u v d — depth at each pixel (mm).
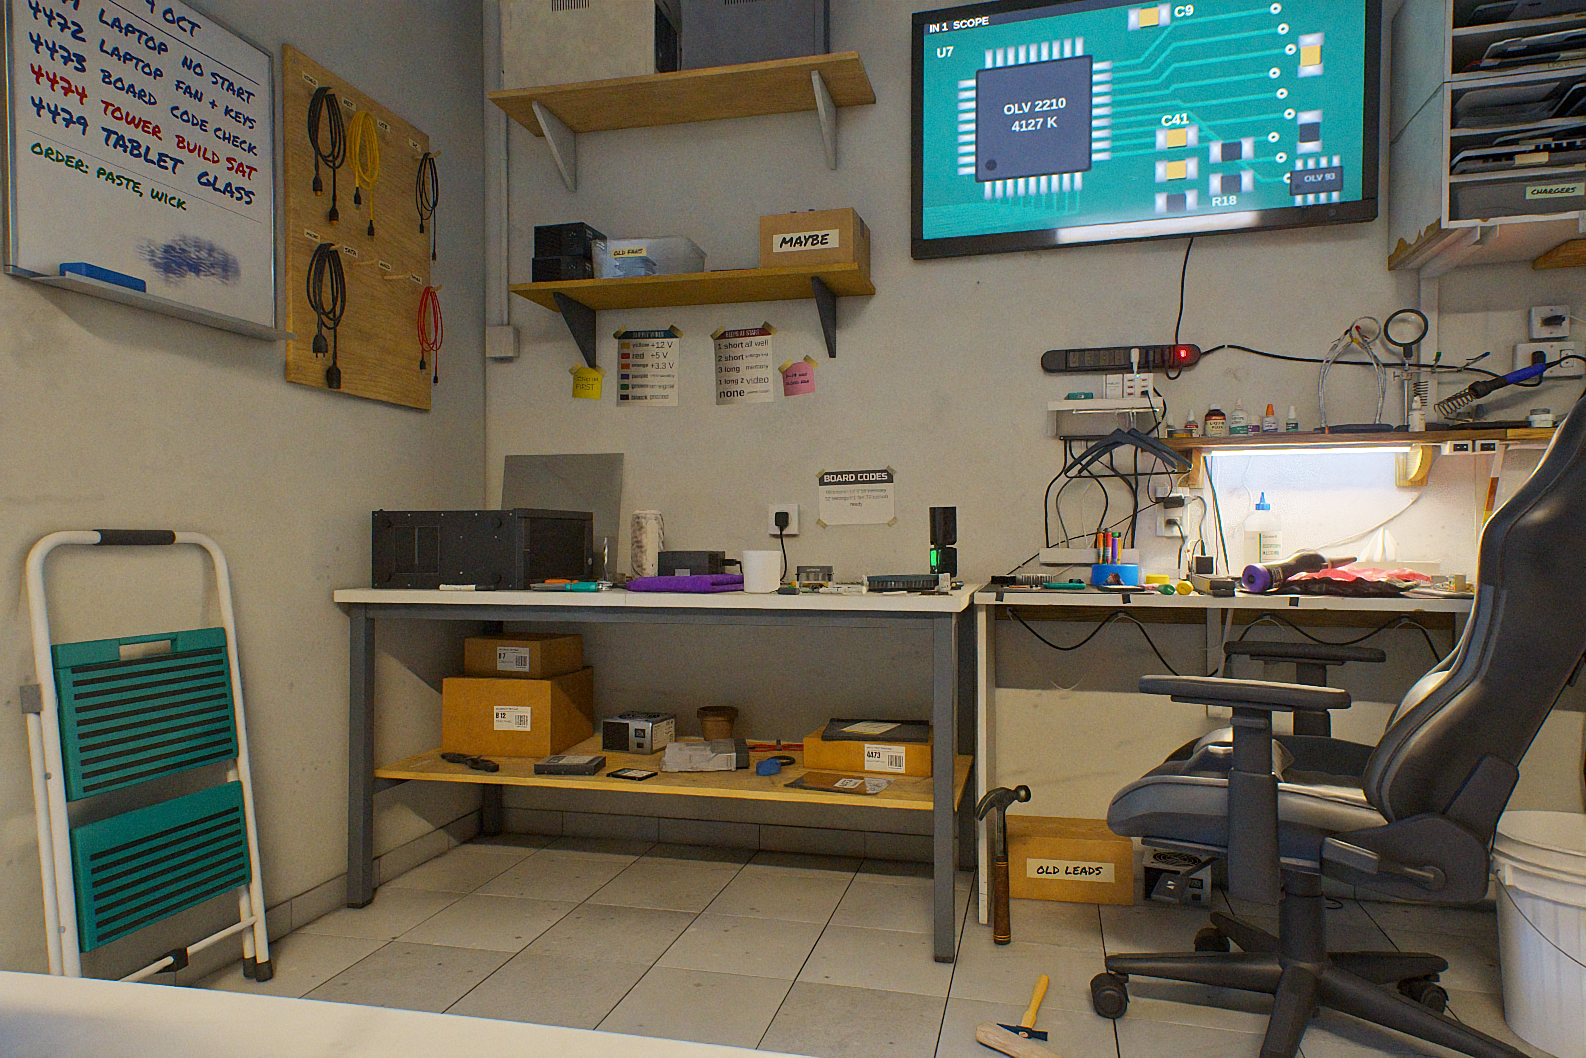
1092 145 2614
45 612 1713
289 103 2286
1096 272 2668
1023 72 2663
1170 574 2619
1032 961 2117
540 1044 144
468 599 2334
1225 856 1690
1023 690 2705
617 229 2986
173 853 1877
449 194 2907
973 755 2676
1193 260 2613
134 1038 148
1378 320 2513
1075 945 2202
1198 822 1664
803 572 2367
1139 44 2585
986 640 2345
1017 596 2260
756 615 2209
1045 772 2691
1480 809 1464
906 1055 1736
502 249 3050
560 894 2512
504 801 3061
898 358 2789
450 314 2906
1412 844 1483
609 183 2992
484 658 2733
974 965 2096
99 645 1795
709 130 2921
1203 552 2447
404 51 2717
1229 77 2528
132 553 1916
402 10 2712
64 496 1790
